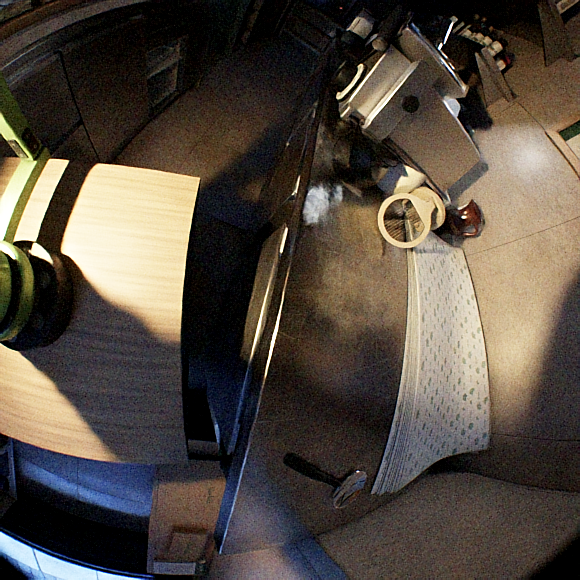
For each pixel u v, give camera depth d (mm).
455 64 684
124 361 218
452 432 283
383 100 338
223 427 297
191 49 900
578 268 179
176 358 256
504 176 447
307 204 306
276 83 1929
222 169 1245
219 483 360
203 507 296
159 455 182
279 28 2596
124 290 251
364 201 382
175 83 1090
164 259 295
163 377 237
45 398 128
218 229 1114
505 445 174
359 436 219
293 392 206
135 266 269
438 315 383
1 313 83
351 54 918
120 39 396
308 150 398
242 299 529
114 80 525
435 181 491
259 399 188
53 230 210
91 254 238
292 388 207
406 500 183
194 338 881
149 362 236
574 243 198
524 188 370
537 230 318
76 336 192
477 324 408
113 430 167
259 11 1441
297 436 187
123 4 268
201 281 985
